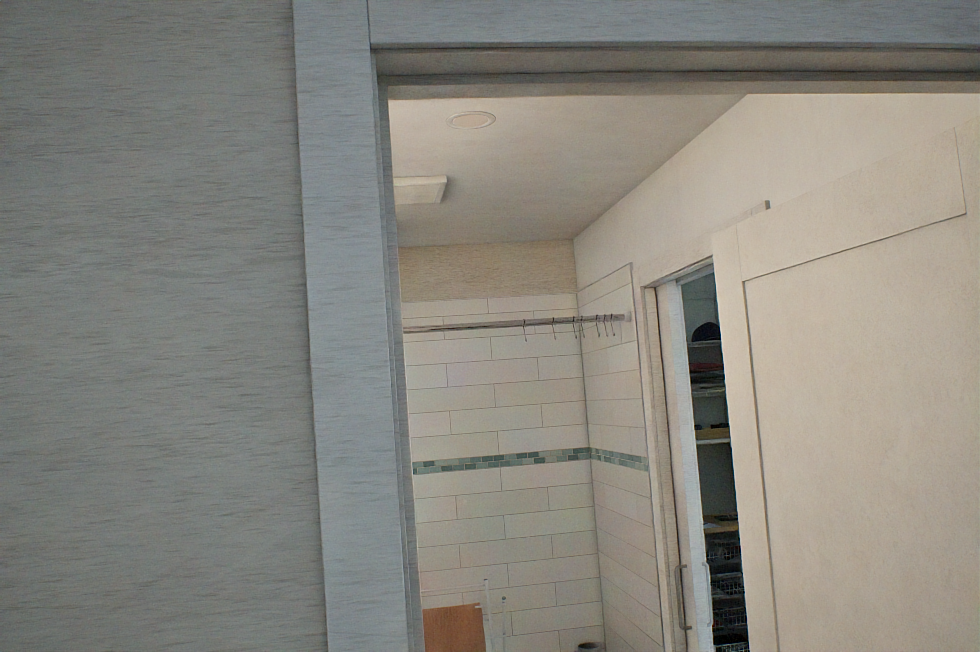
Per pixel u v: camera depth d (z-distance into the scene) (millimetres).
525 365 3587
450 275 3587
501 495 3517
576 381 3613
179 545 709
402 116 1947
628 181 2722
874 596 1364
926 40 851
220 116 750
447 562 3457
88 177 728
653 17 807
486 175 2522
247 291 739
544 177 2595
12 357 704
